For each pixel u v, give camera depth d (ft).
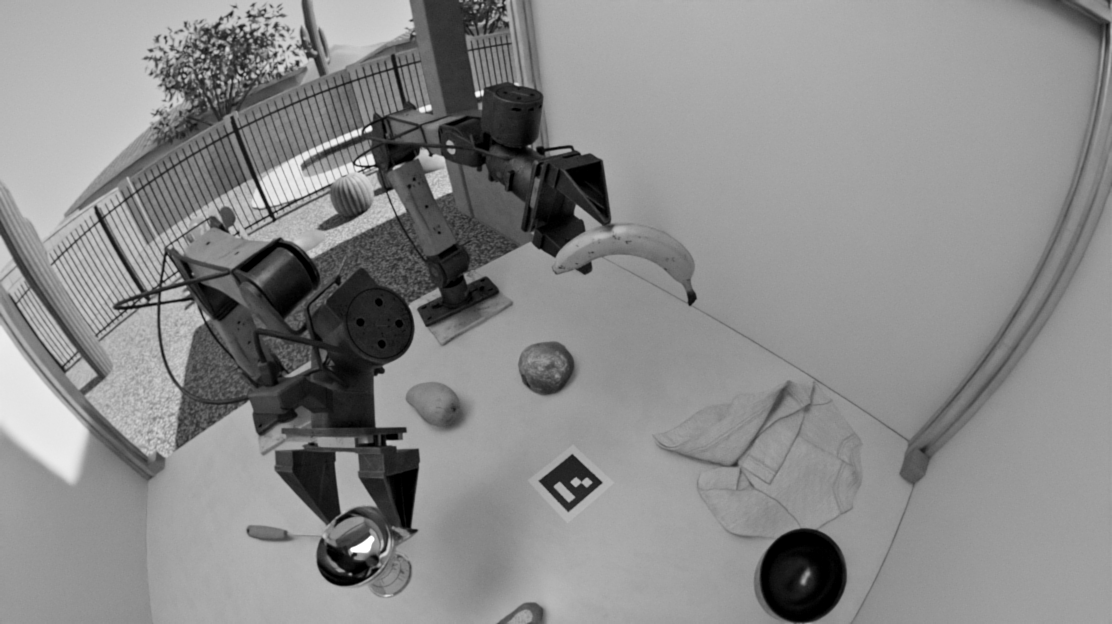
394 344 0.857
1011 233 0.683
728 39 1.348
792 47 1.139
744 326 2.216
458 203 10.111
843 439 1.551
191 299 1.228
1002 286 0.783
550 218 1.498
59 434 0.843
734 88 1.485
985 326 0.902
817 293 1.672
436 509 1.624
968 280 0.930
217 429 2.041
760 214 1.754
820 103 1.190
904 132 0.942
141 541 1.190
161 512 1.442
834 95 1.117
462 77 7.697
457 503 1.645
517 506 1.615
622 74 1.958
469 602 1.268
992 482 0.583
